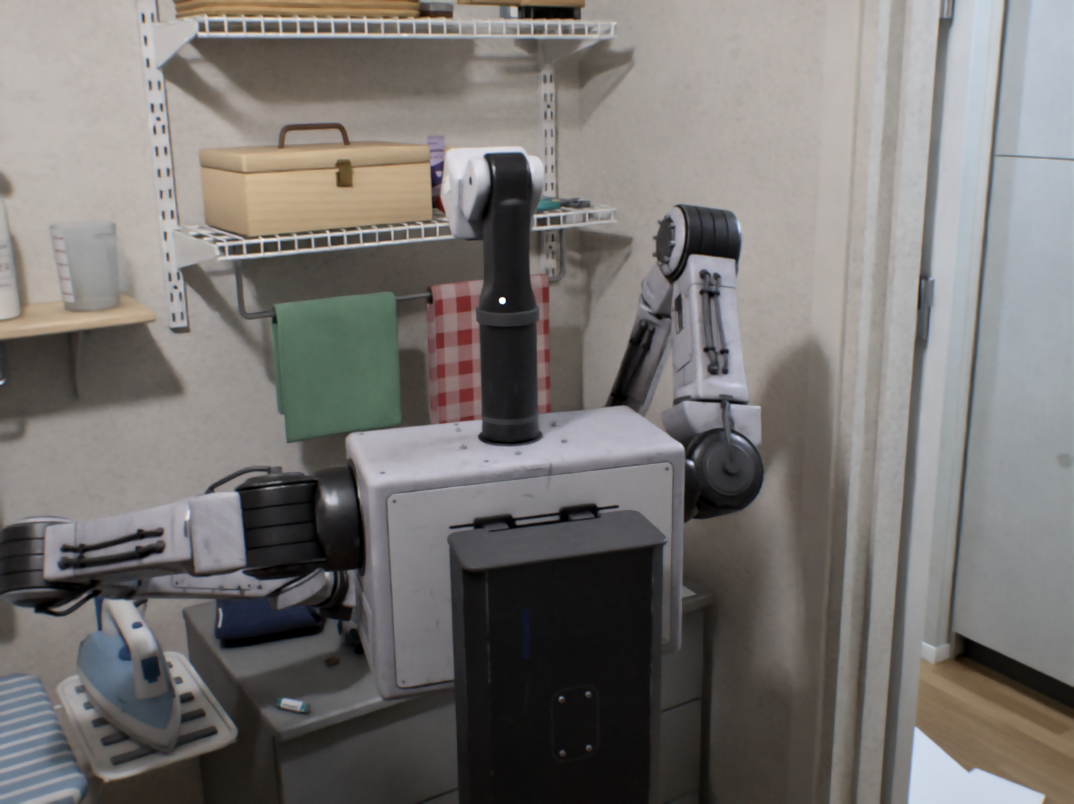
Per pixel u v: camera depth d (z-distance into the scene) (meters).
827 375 1.721
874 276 1.662
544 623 1.083
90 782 1.944
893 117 1.611
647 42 1.969
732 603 2.015
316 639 1.840
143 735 1.550
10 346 1.725
